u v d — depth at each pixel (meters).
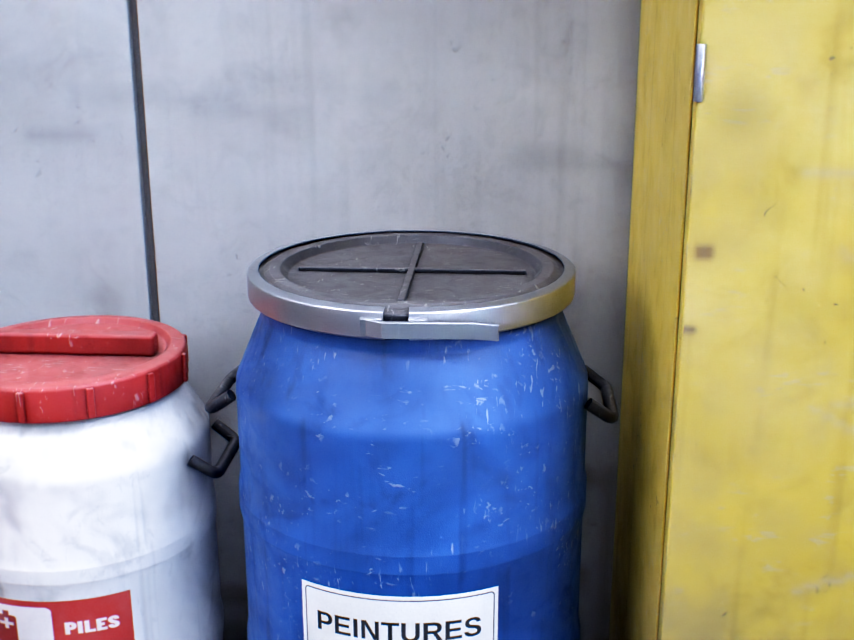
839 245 1.006
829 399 1.048
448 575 1.150
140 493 1.262
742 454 1.069
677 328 1.059
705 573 1.108
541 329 1.180
